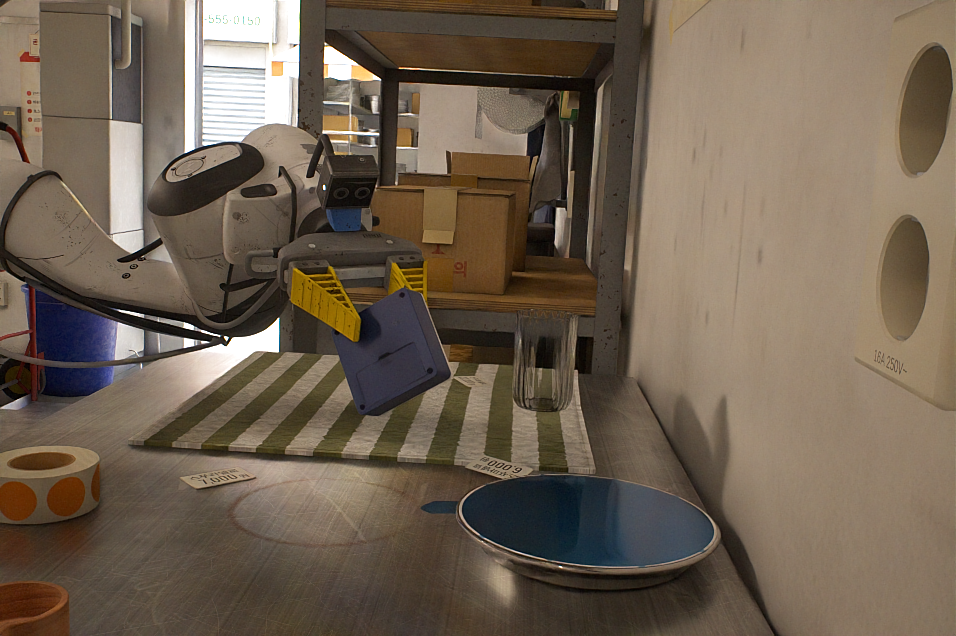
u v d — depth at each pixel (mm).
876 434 421
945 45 279
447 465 813
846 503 453
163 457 793
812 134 541
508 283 1554
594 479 728
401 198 1385
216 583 565
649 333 1139
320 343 2212
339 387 1055
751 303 657
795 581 524
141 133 4819
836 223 491
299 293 747
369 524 671
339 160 766
